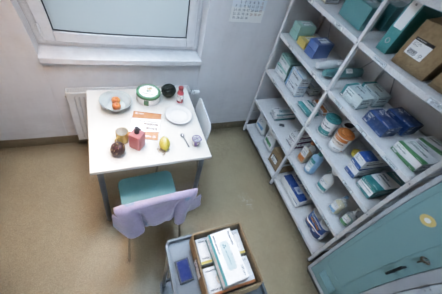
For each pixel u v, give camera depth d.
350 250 1.795
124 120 2.013
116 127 1.954
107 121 1.974
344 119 2.297
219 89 2.754
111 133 1.909
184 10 2.184
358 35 1.707
